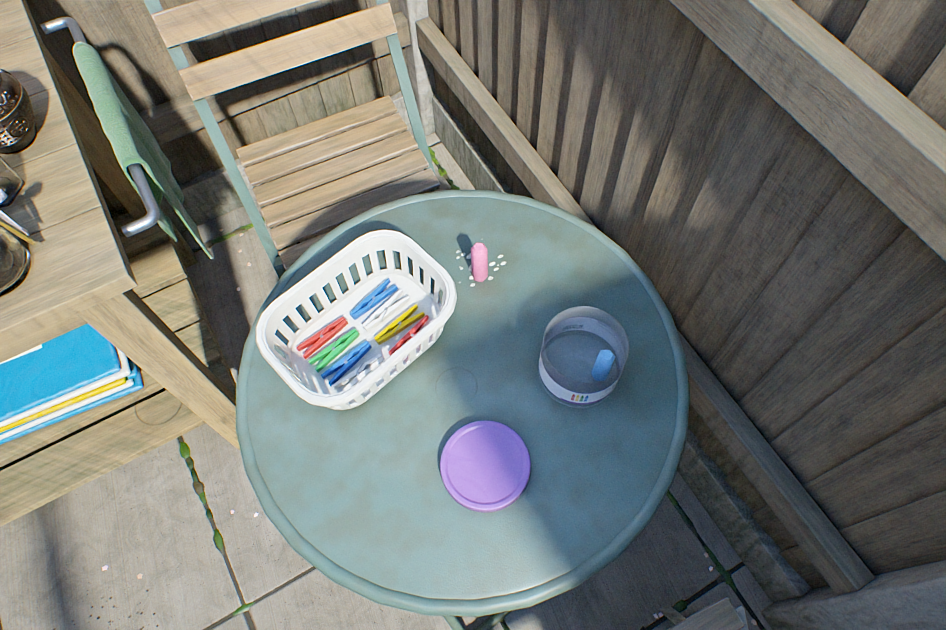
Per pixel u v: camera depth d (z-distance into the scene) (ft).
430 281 3.093
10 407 4.163
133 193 4.956
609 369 2.750
